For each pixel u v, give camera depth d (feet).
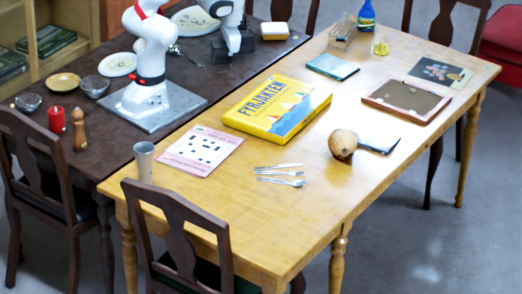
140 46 14.902
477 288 14.490
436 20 16.013
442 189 16.459
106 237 13.102
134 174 12.276
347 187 12.181
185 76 14.279
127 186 11.294
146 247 11.977
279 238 11.361
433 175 15.681
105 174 12.315
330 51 14.923
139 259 14.837
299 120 13.094
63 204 12.781
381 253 15.100
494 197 16.313
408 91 13.933
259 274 11.349
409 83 14.106
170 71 14.383
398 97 13.794
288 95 13.590
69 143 12.839
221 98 13.861
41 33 19.513
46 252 14.887
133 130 13.122
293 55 14.790
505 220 15.819
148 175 11.944
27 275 14.449
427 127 13.316
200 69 14.450
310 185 12.194
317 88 13.761
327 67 14.436
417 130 13.250
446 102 13.729
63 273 14.519
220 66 14.534
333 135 12.536
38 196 13.134
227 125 13.165
